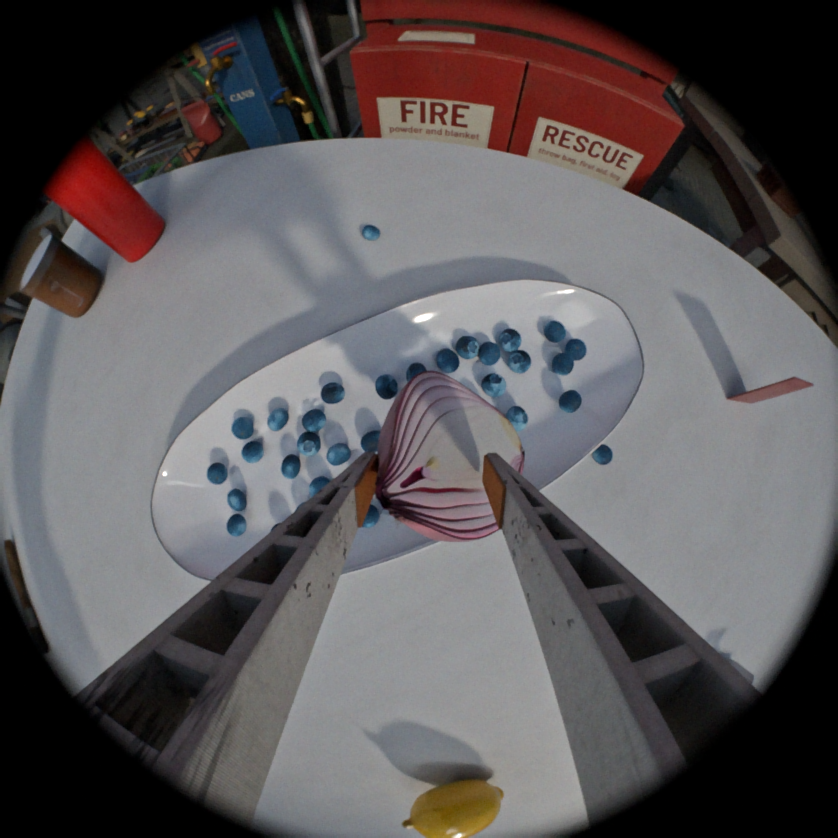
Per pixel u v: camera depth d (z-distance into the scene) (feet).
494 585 0.626
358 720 0.567
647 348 0.706
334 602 0.627
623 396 0.585
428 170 0.820
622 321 0.605
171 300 0.770
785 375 0.683
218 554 0.577
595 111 1.066
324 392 0.596
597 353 0.645
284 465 0.588
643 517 0.636
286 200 0.816
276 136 2.192
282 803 0.476
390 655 0.602
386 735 0.556
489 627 0.609
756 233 0.872
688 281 0.744
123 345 0.754
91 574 0.627
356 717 0.569
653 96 0.882
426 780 0.517
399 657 0.601
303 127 2.763
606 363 0.634
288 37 0.990
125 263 0.823
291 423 0.652
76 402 0.731
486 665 0.591
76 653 0.556
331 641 0.610
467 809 0.364
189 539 0.579
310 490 0.584
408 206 0.790
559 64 0.892
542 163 0.828
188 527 0.592
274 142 2.274
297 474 0.606
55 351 0.782
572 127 1.253
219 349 0.732
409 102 1.342
